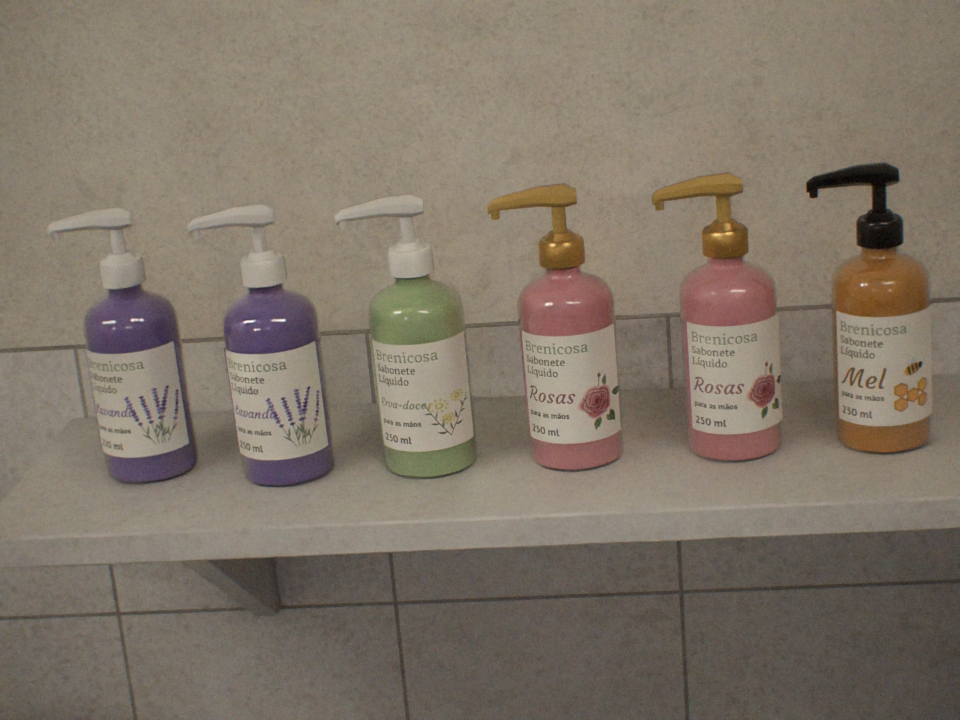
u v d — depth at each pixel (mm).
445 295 1022
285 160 1136
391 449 1047
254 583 1160
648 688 1235
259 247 1023
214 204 1149
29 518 1034
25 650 1261
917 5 1075
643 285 1146
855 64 1090
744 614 1211
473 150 1125
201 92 1125
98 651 1257
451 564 1214
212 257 1161
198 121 1132
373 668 1245
